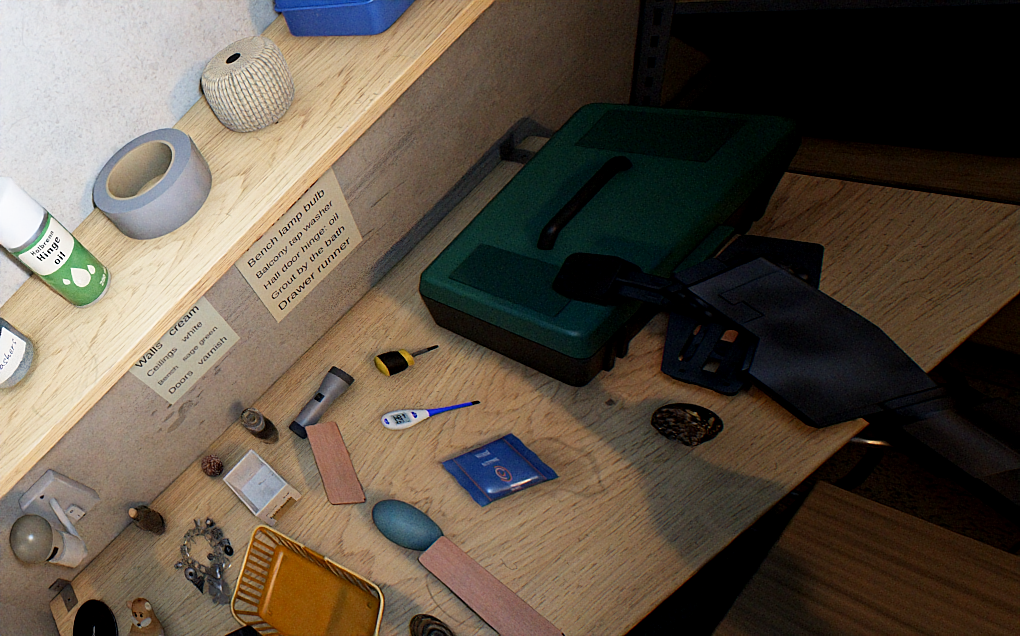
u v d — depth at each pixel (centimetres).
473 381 69.6
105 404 73.4
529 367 66.5
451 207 85.8
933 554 49.0
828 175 79.2
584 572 53.5
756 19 97.9
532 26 72.3
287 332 83.5
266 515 72.9
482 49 70.4
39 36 45.7
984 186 68.3
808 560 53.1
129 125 53.7
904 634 47.7
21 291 56.4
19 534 60.4
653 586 50.1
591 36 79.1
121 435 78.4
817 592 51.7
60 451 74.3
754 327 34.3
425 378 73.6
